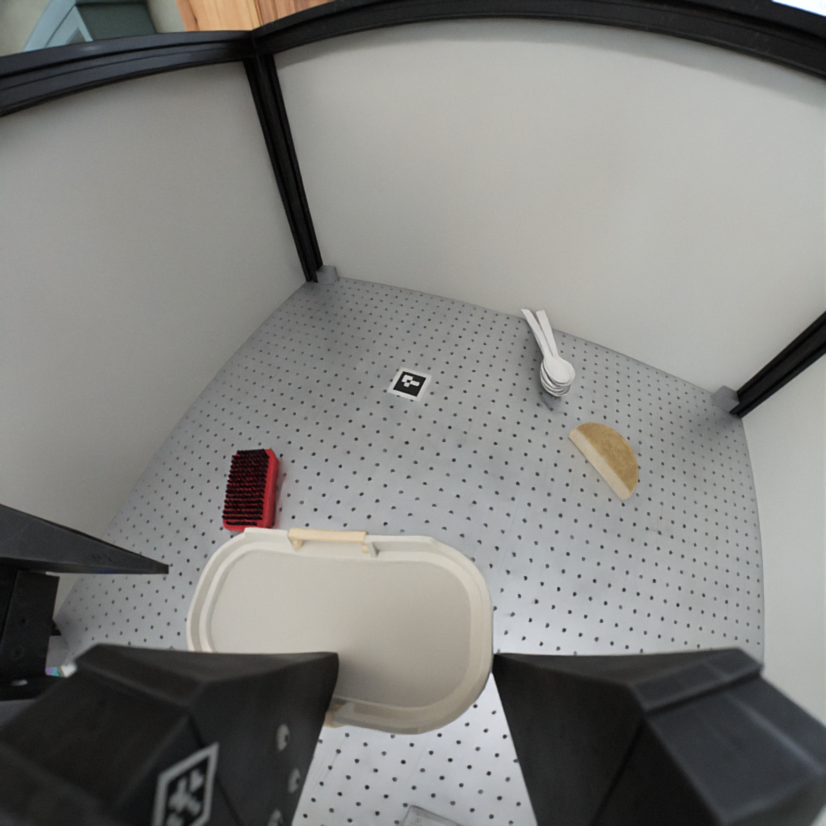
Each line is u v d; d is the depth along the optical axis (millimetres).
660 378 522
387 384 533
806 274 249
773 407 376
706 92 180
